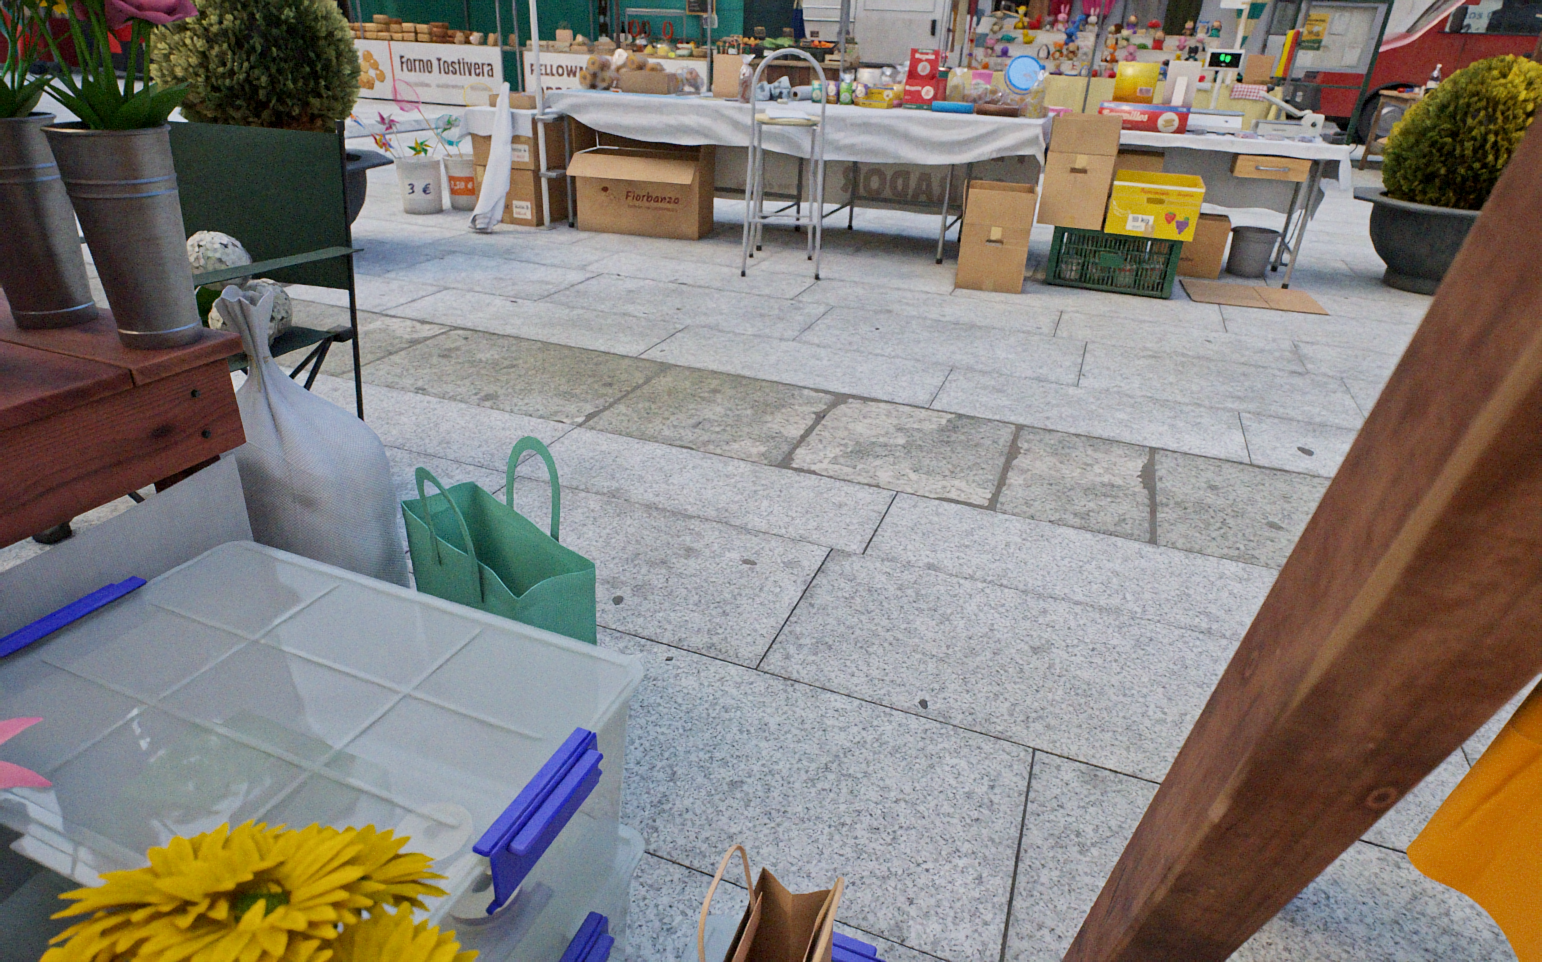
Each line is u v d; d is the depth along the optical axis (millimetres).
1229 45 10069
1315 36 9735
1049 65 8800
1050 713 1633
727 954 733
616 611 1865
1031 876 1312
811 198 4647
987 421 2888
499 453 2528
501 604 1317
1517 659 345
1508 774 820
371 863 477
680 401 2939
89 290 1172
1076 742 1568
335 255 2024
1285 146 4386
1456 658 357
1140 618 1922
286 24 3909
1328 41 9712
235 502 1195
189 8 979
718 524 2212
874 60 12883
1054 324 3928
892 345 3565
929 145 4599
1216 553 2186
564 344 3415
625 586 1950
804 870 1306
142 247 1031
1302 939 1236
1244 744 480
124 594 968
